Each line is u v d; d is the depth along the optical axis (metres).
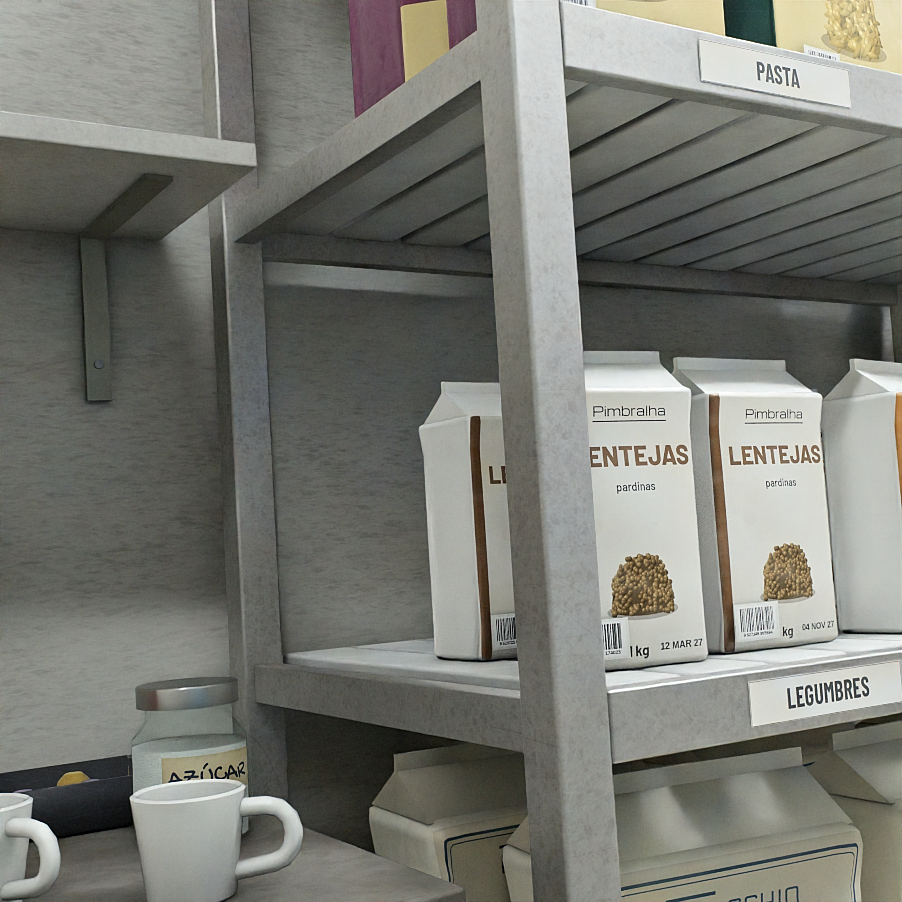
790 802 0.823
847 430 0.908
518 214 0.667
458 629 0.878
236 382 1.029
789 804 0.821
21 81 1.035
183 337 1.086
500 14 0.679
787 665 0.734
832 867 0.797
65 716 1.004
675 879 0.746
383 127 0.812
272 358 1.128
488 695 0.713
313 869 0.719
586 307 1.323
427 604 1.187
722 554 0.809
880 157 0.971
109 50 1.077
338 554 1.144
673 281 1.317
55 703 1.001
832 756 0.908
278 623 1.028
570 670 0.650
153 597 1.050
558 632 0.649
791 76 0.781
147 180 0.895
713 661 0.769
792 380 0.879
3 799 0.705
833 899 0.797
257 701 1.007
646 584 0.753
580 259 1.255
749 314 1.448
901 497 0.877
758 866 0.771
